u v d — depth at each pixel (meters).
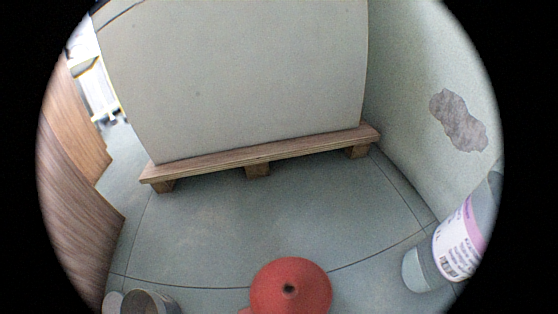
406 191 0.250
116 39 0.143
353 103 0.294
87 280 0.112
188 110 0.261
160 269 0.196
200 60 0.210
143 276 0.181
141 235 0.247
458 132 0.134
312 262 0.190
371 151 0.356
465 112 0.114
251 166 0.318
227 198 0.308
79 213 0.154
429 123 0.192
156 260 0.208
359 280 0.160
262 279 0.166
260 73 0.240
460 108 0.121
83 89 0.787
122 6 0.110
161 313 0.109
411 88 0.213
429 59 0.149
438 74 0.143
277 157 0.312
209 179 0.357
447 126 0.154
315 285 0.142
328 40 0.212
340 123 0.322
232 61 0.221
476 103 0.091
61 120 0.247
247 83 0.248
